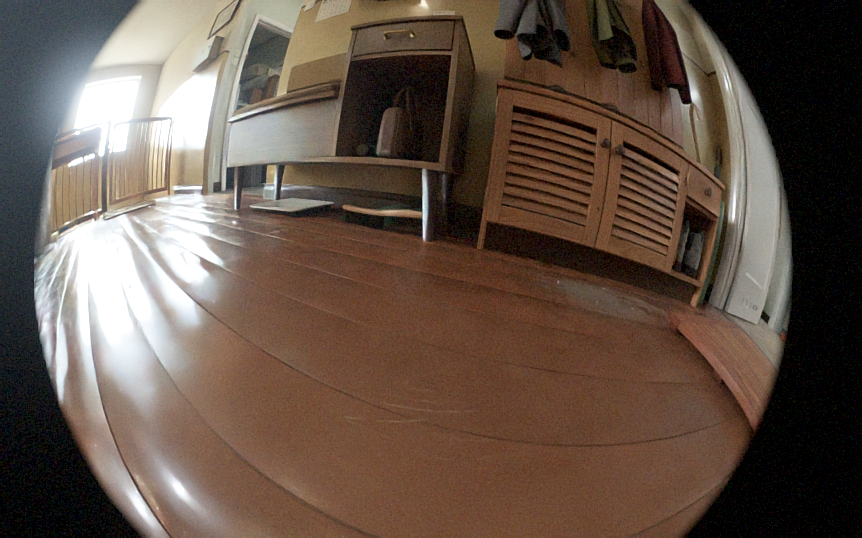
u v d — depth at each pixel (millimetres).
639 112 584
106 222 610
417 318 341
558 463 135
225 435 123
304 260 483
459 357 272
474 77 822
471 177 968
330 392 200
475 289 454
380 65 624
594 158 525
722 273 471
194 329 221
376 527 92
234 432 129
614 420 165
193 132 1454
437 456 152
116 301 186
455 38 481
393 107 645
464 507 110
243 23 1066
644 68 470
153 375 132
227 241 534
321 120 671
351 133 737
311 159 722
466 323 342
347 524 92
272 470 113
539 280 541
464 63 592
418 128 747
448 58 533
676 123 497
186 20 841
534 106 533
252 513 74
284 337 258
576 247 654
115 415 59
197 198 1344
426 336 304
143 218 718
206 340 213
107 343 115
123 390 89
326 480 119
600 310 418
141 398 100
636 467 101
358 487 120
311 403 183
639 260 544
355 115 723
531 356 279
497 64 770
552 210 614
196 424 117
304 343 256
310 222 801
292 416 165
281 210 865
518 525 89
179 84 1407
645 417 154
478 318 358
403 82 779
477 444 164
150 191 1453
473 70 775
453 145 663
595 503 86
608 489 93
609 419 168
